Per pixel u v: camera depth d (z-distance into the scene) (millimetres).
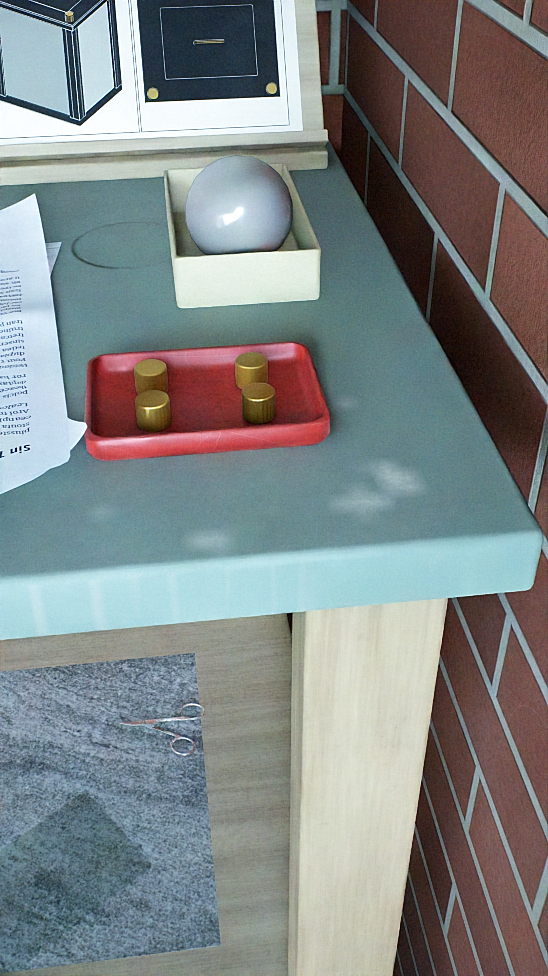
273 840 880
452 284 584
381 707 464
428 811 756
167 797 916
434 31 578
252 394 401
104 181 643
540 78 430
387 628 431
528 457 482
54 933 812
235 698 1012
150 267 537
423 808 772
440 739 701
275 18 648
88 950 800
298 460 391
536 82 435
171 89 646
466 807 647
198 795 918
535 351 462
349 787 500
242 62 649
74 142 632
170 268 535
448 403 424
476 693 603
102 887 844
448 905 717
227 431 387
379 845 536
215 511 365
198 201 492
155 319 488
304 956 601
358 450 396
